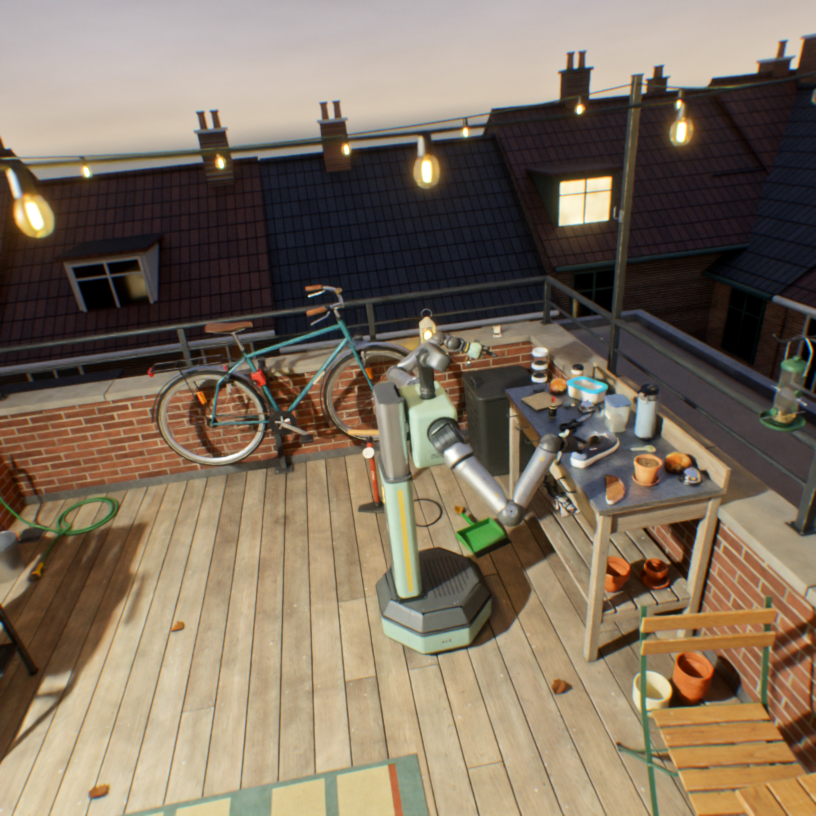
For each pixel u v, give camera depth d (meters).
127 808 2.215
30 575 3.482
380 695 2.553
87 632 3.033
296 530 3.647
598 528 2.260
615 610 2.503
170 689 2.673
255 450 3.885
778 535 2.115
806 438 2.034
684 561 2.641
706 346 5.403
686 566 2.630
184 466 4.240
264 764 2.319
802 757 2.080
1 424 3.885
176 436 4.122
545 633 2.770
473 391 3.754
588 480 2.355
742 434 4.174
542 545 3.322
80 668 2.828
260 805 2.175
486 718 2.411
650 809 2.052
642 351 5.659
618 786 2.129
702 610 2.556
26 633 3.065
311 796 2.188
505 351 4.215
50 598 3.287
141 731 2.496
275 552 3.476
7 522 3.938
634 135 2.825
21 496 4.148
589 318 6.358
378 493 3.729
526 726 2.364
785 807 1.369
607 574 2.497
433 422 2.245
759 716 1.844
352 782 2.221
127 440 4.078
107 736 2.490
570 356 3.744
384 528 3.587
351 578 3.222
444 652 2.726
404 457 2.359
